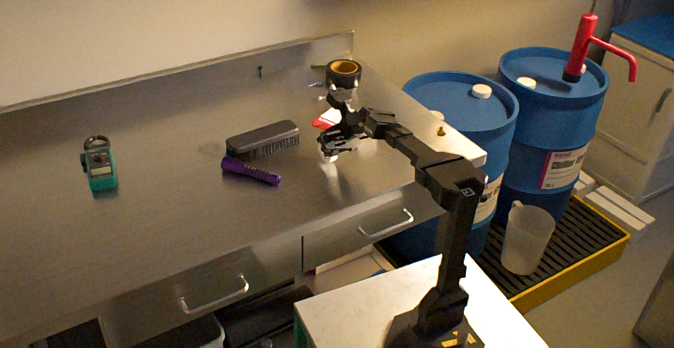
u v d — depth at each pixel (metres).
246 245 1.283
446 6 2.198
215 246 1.275
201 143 1.572
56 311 1.125
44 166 1.470
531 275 2.258
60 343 1.645
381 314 1.376
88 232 1.295
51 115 1.577
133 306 1.237
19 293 1.156
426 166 1.105
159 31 1.662
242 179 1.459
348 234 1.497
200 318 1.851
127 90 1.654
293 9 1.856
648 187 2.760
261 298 1.982
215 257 1.252
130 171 1.467
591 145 2.898
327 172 1.493
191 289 1.302
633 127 2.676
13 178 1.430
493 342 1.326
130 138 1.578
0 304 1.133
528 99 2.147
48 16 1.488
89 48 1.584
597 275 2.456
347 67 1.875
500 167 2.060
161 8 1.631
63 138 1.566
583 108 2.136
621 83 2.663
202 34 1.737
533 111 2.150
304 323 1.348
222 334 1.688
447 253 1.124
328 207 1.389
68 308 1.132
